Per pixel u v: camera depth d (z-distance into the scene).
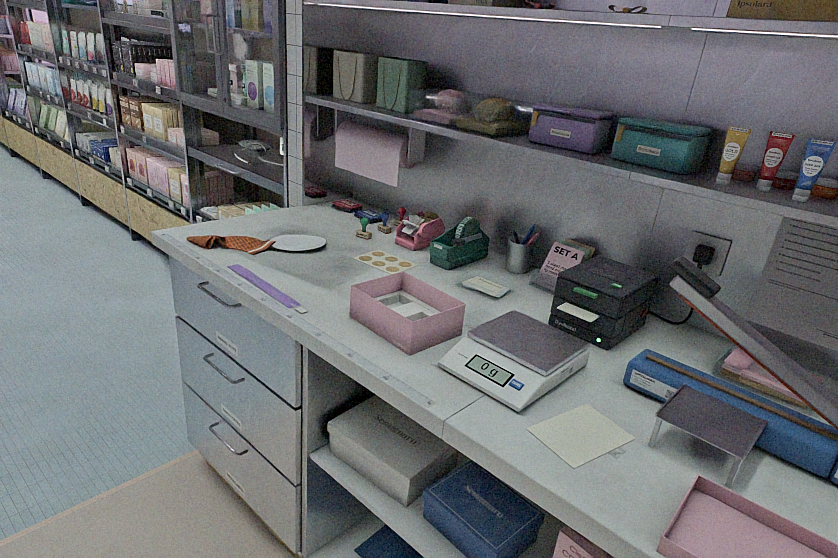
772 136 1.030
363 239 1.672
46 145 4.562
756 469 0.884
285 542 1.551
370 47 1.822
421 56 1.688
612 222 1.403
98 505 1.790
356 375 1.062
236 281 1.329
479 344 1.076
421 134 1.654
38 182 4.765
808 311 1.163
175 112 3.136
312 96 1.773
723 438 0.846
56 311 2.858
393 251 1.604
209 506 1.821
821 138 1.079
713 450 0.916
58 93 4.149
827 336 1.152
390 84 1.621
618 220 1.391
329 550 1.557
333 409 1.396
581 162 1.193
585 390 1.040
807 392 0.874
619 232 1.397
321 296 1.298
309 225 1.743
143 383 2.379
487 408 0.962
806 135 1.094
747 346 0.916
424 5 1.373
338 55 1.727
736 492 0.832
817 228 1.118
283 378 1.329
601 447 0.894
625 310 1.169
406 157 1.676
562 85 1.405
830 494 0.849
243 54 2.336
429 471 1.274
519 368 1.012
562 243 1.472
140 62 3.205
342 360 1.082
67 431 2.081
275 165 2.745
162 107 3.170
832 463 0.854
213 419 1.692
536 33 1.419
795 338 1.192
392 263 1.517
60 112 4.488
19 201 4.294
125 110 3.406
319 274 1.410
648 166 1.170
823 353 1.165
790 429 0.890
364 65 1.683
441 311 1.217
